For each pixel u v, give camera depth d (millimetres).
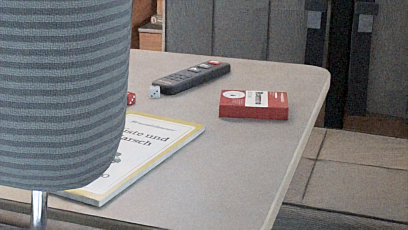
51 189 439
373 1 1679
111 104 427
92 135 417
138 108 966
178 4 1874
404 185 1455
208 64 1116
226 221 663
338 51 1796
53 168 414
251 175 758
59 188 433
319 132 1761
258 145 837
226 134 872
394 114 1757
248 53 1839
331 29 1830
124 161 781
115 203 700
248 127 893
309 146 1664
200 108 963
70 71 403
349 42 1784
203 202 700
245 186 733
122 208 690
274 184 737
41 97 404
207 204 696
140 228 660
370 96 1763
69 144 410
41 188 430
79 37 401
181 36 1900
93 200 696
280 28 1788
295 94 1015
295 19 1770
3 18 403
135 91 1037
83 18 400
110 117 428
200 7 1854
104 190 713
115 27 420
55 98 403
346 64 1801
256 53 1830
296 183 1474
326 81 1078
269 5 1784
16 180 426
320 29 1747
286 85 1056
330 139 1715
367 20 1687
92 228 495
